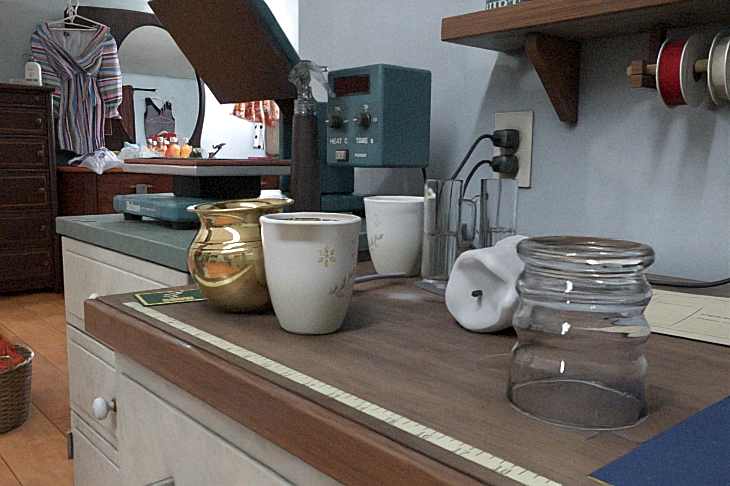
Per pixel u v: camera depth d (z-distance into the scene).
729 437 0.347
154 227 0.962
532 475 0.305
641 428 0.360
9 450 2.011
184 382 0.504
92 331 0.653
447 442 0.339
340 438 0.361
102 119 4.547
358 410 0.381
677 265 0.846
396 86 0.956
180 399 0.561
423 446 0.335
